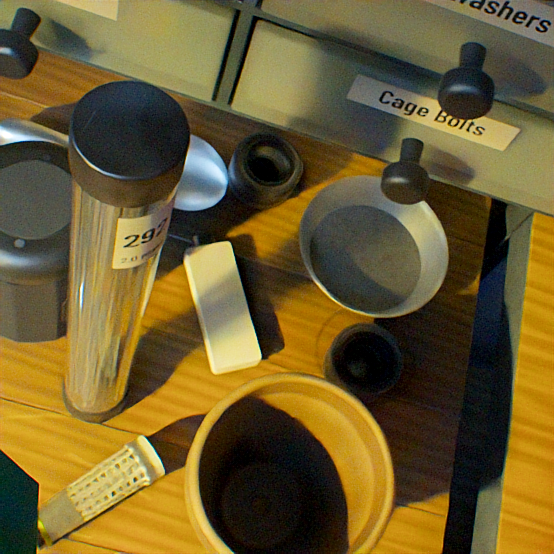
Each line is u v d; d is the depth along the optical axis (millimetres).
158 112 318
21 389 574
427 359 663
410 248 689
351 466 544
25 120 657
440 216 720
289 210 685
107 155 305
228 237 661
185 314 626
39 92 670
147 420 588
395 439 629
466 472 993
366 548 493
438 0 369
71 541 544
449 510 969
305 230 651
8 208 499
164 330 617
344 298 655
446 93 372
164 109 319
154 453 551
